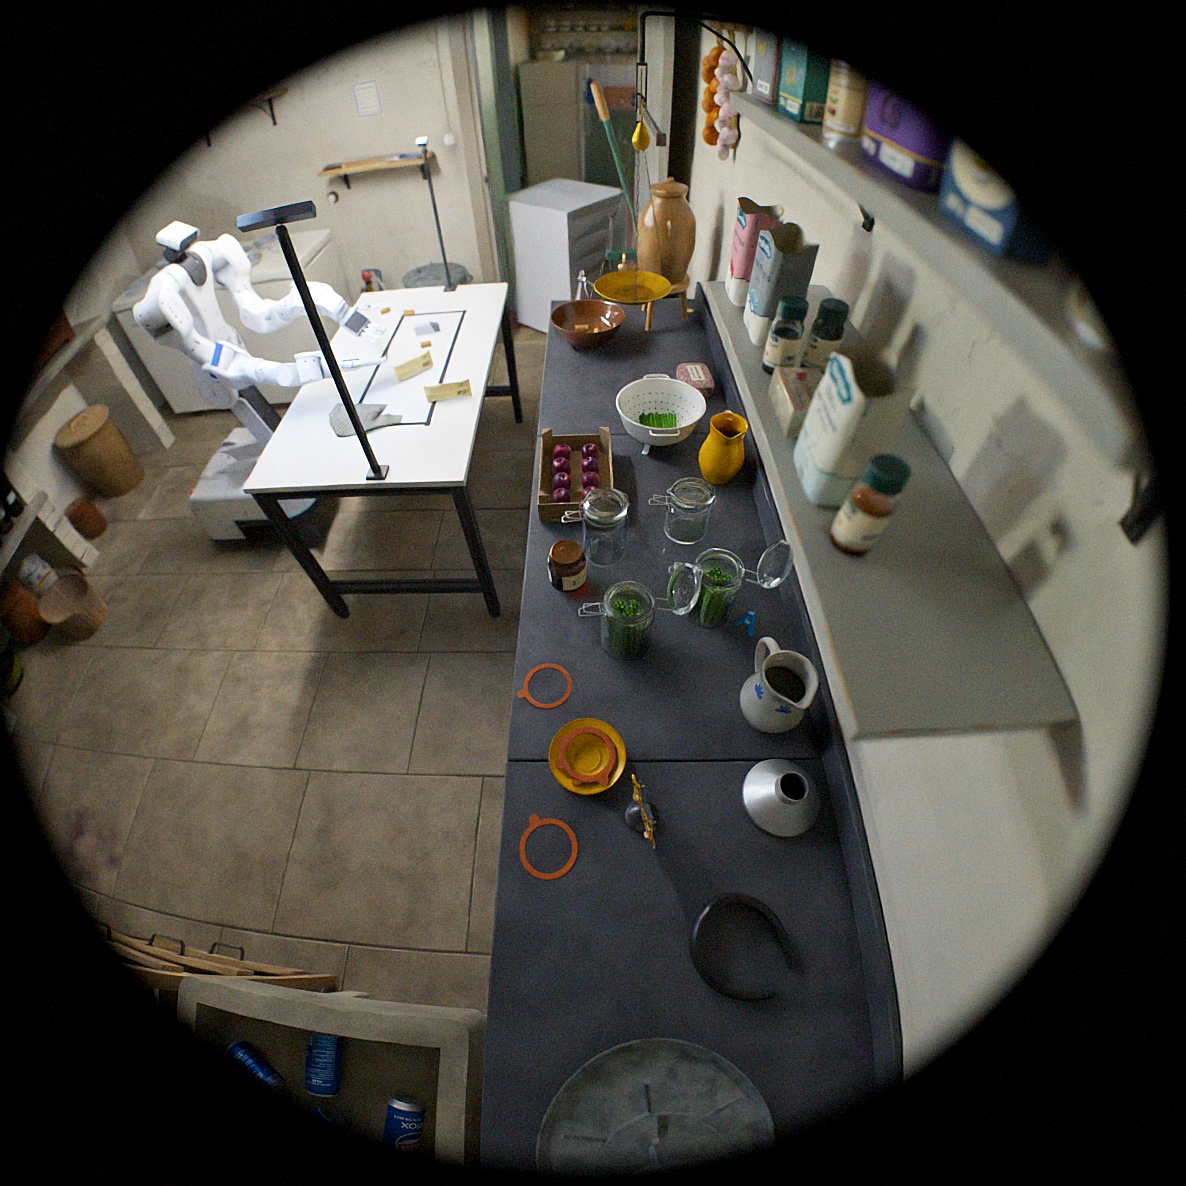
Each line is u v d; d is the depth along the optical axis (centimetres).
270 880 155.5
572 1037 67.9
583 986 72.0
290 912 149.8
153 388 319.3
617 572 118.3
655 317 190.6
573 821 86.6
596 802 88.4
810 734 94.2
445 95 230.5
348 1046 79.0
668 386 144.9
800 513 54.0
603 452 142.5
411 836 164.4
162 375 287.9
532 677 103.0
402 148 251.2
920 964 59.2
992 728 39.7
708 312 178.2
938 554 50.2
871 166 36.6
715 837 84.3
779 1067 63.8
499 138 340.3
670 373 166.9
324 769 178.1
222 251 165.4
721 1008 69.3
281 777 176.2
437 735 185.0
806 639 99.1
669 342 179.0
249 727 187.8
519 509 252.9
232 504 213.9
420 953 143.8
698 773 90.8
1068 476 40.6
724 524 126.2
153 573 235.9
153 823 165.1
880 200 32.5
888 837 70.7
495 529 244.8
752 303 73.5
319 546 241.8
